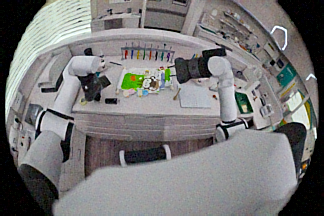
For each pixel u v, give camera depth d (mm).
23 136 215
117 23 1833
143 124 743
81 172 828
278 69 2232
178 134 1034
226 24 1811
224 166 55
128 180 52
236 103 761
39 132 116
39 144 85
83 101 526
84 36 535
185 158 74
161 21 2885
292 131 73
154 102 613
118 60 732
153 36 630
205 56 341
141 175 58
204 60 338
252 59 2132
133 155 1061
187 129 894
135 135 997
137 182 51
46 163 73
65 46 488
